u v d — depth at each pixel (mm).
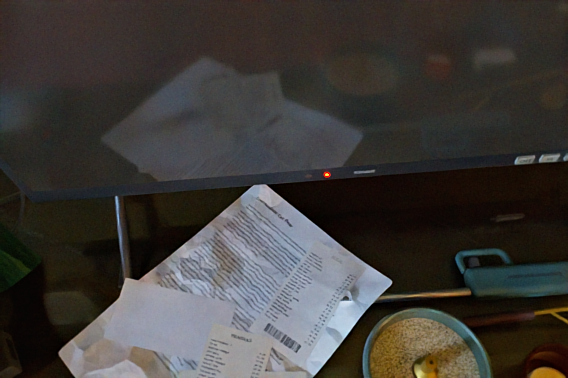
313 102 420
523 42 376
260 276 541
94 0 323
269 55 372
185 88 397
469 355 454
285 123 441
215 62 375
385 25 355
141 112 417
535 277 500
